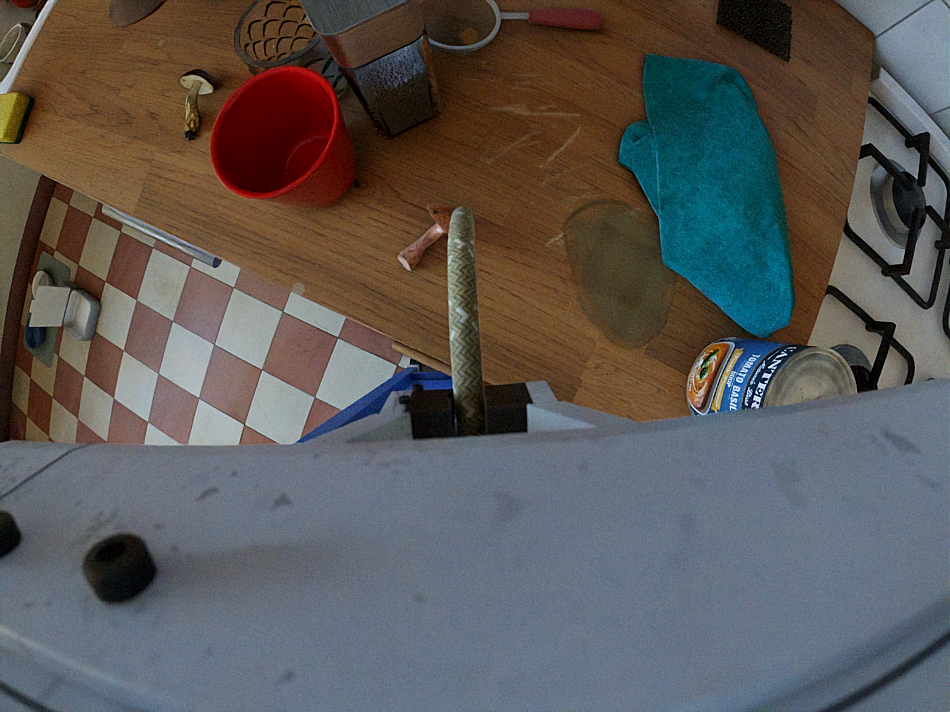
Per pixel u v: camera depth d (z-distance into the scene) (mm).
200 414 1282
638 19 299
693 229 308
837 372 222
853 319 373
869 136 346
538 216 324
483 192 322
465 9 303
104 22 300
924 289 364
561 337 334
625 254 325
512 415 84
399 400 88
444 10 303
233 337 1250
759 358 251
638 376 336
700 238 307
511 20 303
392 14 174
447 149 319
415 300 333
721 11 288
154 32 304
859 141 303
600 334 333
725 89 294
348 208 326
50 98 311
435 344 336
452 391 94
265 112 262
